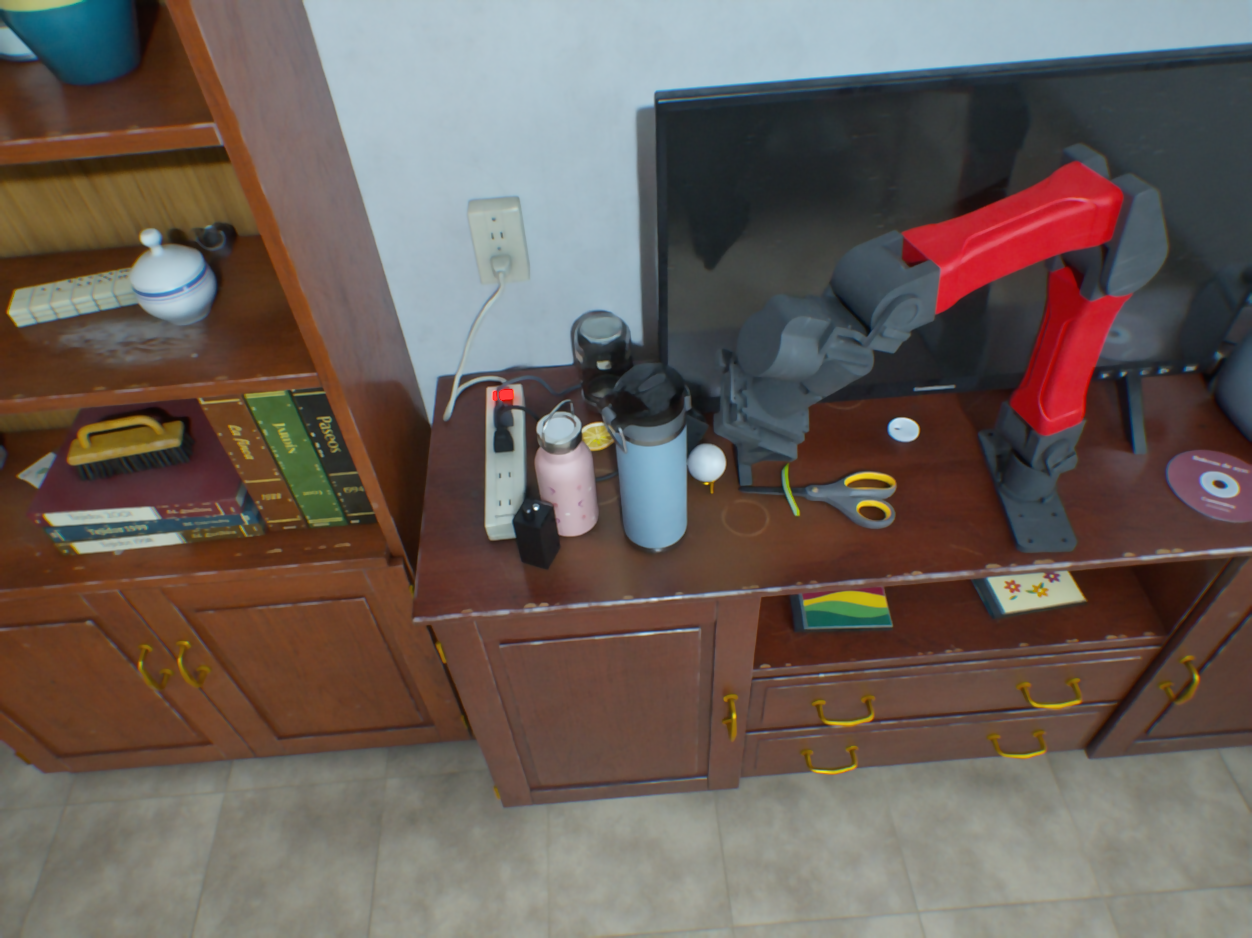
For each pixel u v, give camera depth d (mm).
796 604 1325
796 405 841
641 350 1400
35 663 1353
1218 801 1534
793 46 1062
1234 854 1475
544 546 1054
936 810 1555
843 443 1206
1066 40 1076
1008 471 1098
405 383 1321
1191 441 1168
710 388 1146
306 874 1552
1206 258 1037
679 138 890
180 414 1294
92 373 1008
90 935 1507
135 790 1677
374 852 1570
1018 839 1513
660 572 1082
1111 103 888
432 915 1493
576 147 1142
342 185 1076
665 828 1565
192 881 1556
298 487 1178
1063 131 908
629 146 1145
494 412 1203
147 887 1555
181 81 830
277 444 1116
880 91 866
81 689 1417
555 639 1147
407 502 1268
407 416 1315
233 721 1520
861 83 860
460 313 1326
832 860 1510
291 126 907
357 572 1225
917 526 1103
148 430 1208
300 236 906
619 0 1013
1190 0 1049
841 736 1427
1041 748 1442
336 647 1368
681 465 996
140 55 859
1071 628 1279
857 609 1312
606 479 1186
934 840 1521
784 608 1334
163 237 1180
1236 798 1535
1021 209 763
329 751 1700
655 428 930
